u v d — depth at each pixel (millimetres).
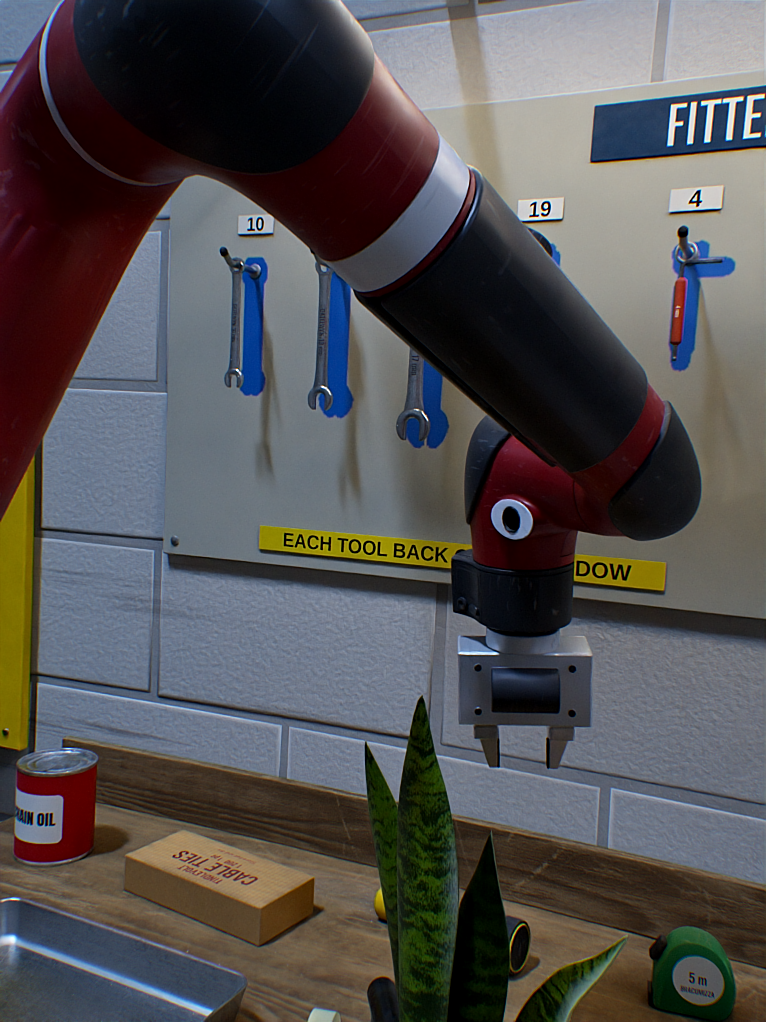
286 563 1240
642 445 625
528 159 1088
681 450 651
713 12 1018
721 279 1016
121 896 1108
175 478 1300
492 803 1159
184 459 1293
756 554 1016
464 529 1141
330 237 500
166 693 1337
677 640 1064
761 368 1005
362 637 1214
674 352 995
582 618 1103
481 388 572
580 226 1069
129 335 1331
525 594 781
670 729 1072
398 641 1195
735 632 1040
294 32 439
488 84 1114
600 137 1054
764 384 1005
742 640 1038
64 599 1401
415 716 542
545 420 587
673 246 1032
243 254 1240
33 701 1435
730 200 1009
